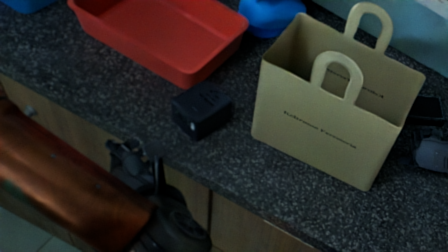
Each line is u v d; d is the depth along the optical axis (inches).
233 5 37.21
